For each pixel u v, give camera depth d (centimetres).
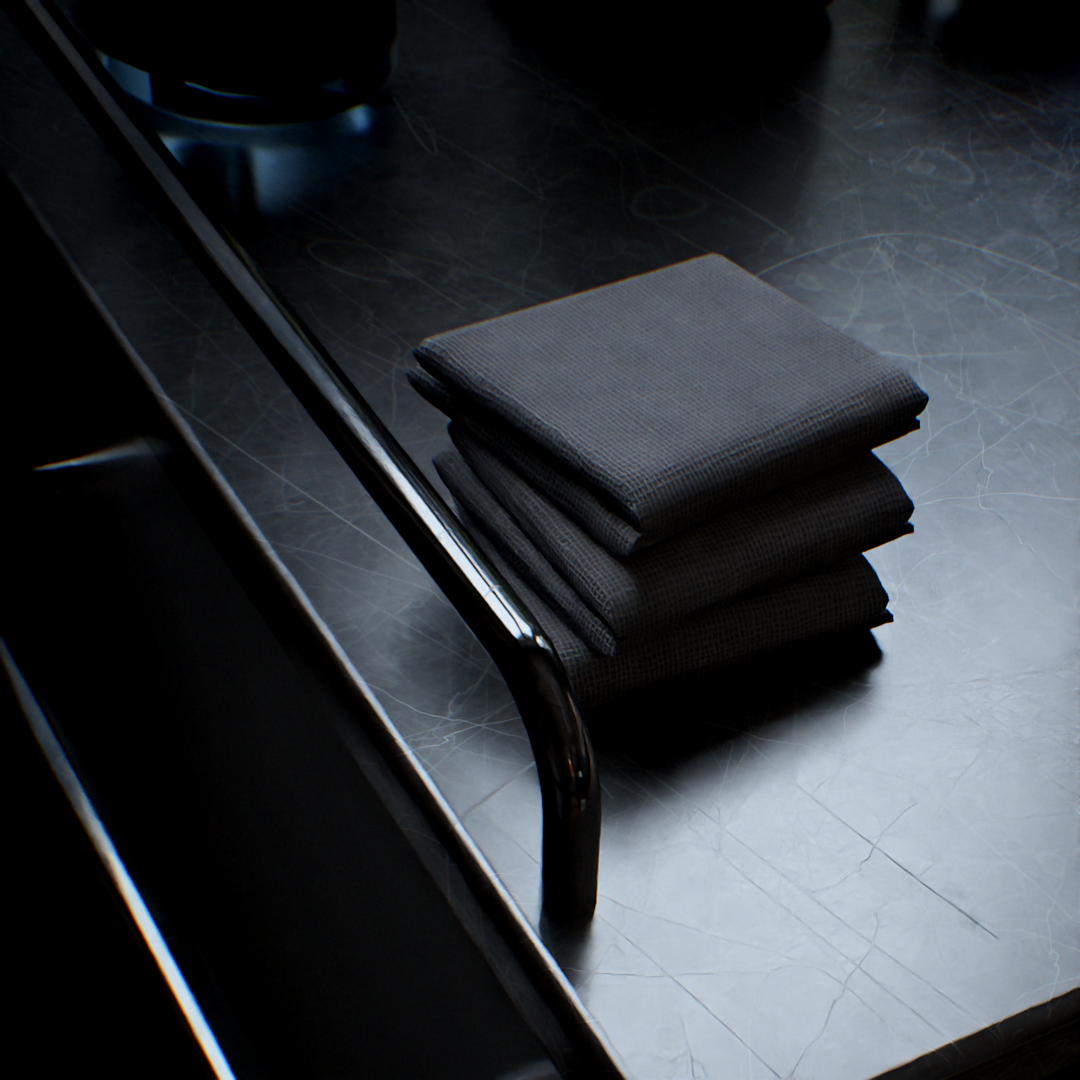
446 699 34.8
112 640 59.8
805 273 46.9
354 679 35.0
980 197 50.6
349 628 35.9
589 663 33.8
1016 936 32.2
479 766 33.7
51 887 89.0
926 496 41.0
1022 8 59.0
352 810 41.4
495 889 31.8
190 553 46.6
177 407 40.2
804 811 33.8
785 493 35.0
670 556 33.4
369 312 43.5
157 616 52.6
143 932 43.9
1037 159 52.4
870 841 33.4
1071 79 56.0
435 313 43.8
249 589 38.5
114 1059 99.2
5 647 50.0
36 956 91.4
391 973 43.2
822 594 35.9
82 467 54.4
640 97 52.4
